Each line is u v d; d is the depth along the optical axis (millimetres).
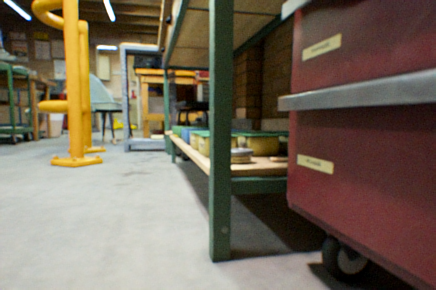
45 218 885
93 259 630
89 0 5612
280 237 748
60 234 764
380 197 340
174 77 2600
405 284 545
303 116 502
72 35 1803
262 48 1919
